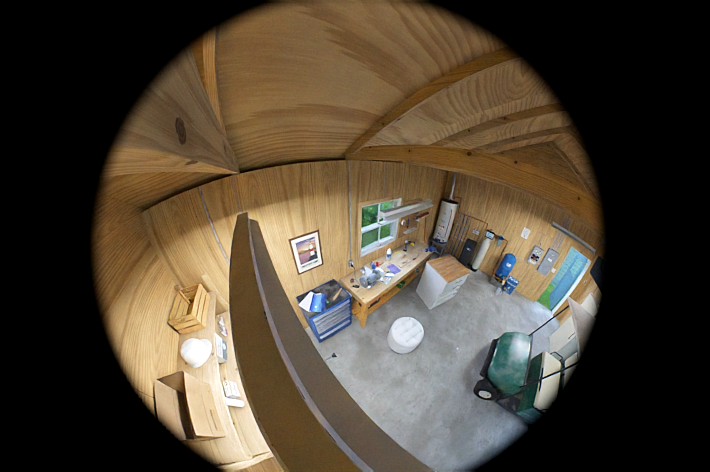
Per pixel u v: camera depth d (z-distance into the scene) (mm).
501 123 747
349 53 314
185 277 944
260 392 108
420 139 1451
